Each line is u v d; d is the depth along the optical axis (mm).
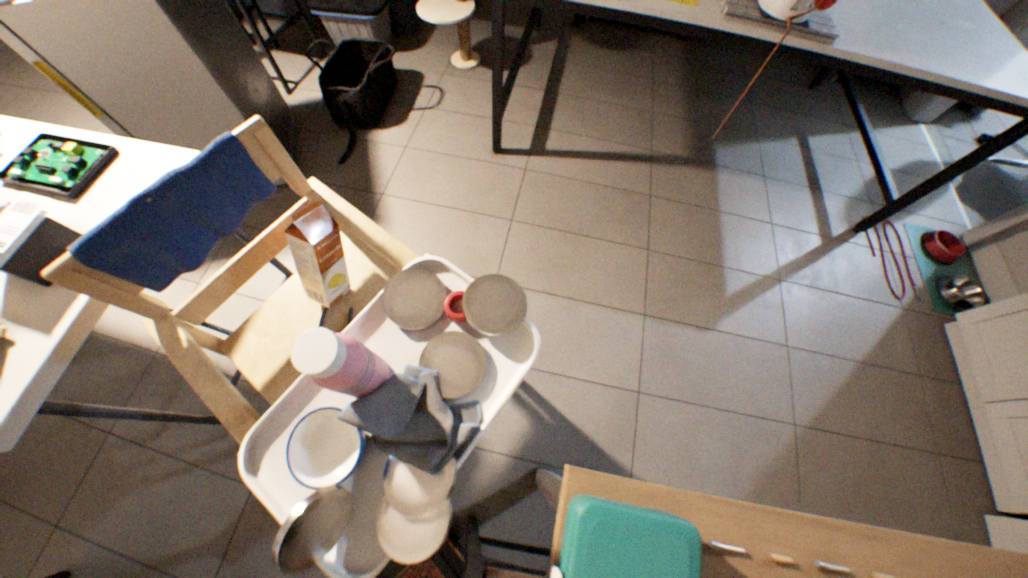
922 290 1426
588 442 1144
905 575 396
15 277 553
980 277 1462
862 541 414
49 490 1008
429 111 1797
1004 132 1003
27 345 502
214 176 481
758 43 975
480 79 1923
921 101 1884
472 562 652
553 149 1701
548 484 823
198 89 1082
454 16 1611
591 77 1961
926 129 1917
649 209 1564
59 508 988
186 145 1240
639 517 374
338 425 461
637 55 2077
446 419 456
